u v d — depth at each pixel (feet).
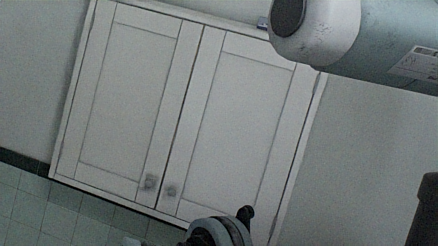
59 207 4.670
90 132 4.001
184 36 3.730
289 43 1.269
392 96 3.842
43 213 4.720
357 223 3.955
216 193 3.735
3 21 4.769
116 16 3.875
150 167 3.852
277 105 3.581
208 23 3.663
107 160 3.971
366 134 3.906
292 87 3.528
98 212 4.560
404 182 3.845
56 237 4.693
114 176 3.940
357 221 3.954
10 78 4.776
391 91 3.842
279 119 3.578
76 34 4.562
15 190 4.794
